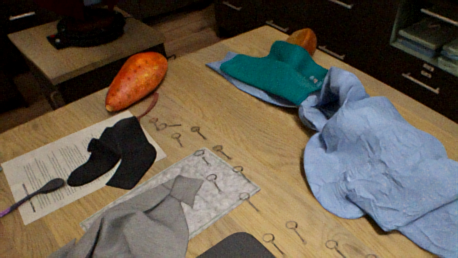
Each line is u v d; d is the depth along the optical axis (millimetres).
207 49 972
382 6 1749
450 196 551
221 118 785
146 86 792
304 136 753
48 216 623
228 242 592
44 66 1498
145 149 719
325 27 2092
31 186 665
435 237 584
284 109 807
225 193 652
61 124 776
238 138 746
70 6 1448
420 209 569
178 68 911
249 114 794
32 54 1559
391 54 1877
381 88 871
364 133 596
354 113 599
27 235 599
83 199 647
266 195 656
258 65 831
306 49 861
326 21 2060
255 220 623
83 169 685
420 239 591
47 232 603
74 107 814
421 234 592
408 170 556
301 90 752
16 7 2333
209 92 845
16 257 1661
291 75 781
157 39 1645
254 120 782
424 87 1848
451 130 783
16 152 722
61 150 724
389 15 1754
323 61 940
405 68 1865
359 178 615
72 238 597
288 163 705
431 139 593
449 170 543
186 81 874
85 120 784
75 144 735
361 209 627
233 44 990
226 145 733
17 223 614
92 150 686
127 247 565
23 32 1684
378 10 1778
